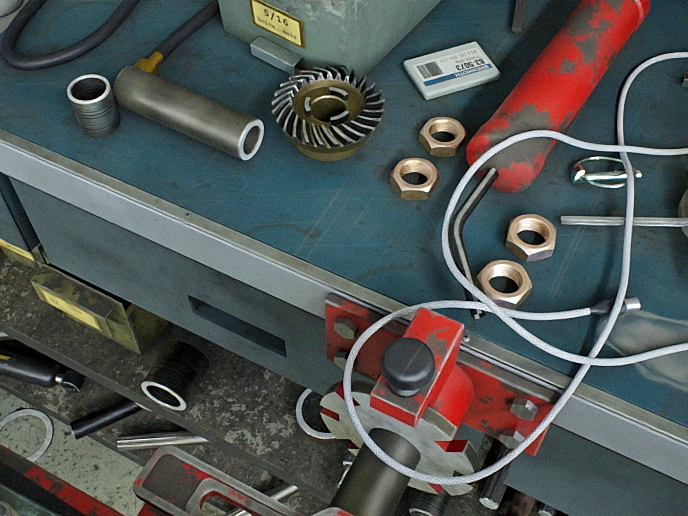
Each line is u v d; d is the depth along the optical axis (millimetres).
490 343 569
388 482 535
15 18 767
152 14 788
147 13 789
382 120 701
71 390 1428
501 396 574
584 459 656
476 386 581
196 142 686
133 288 850
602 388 549
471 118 703
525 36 768
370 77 734
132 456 1374
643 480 636
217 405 1094
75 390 1422
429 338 522
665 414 537
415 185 640
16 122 701
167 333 1161
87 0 802
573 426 577
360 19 673
